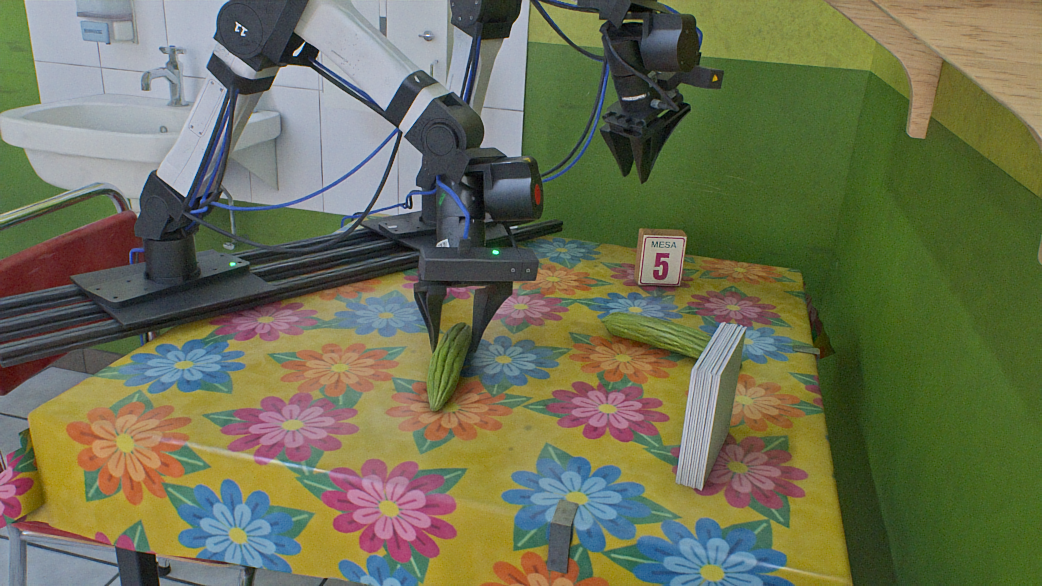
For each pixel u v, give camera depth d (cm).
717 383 72.4
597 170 183.2
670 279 126.0
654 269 125.2
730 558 68.2
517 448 81.4
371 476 75.4
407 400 88.9
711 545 69.2
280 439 80.2
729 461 81.6
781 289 128.7
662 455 81.8
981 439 70.5
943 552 76.0
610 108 113.2
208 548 81.5
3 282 108.9
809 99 167.3
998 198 75.4
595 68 175.5
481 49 120.9
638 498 74.8
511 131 184.2
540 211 93.5
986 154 81.1
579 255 138.0
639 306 118.4
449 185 92.2
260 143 192.9
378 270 122.9
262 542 79.6
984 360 72.7
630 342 106.5
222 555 81.4
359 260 128.4
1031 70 53.0
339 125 193.9
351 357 97.6
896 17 53.9
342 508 76.3
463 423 85.1
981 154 82.7
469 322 109.3
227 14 89.1
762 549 69.2
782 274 135.4
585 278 127.8
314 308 110.4
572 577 72.5
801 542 70.4
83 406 83.6
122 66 202.5
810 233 176.6
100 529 84.3
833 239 175.9
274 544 79.3
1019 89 53.6
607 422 87.2
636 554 70.0
